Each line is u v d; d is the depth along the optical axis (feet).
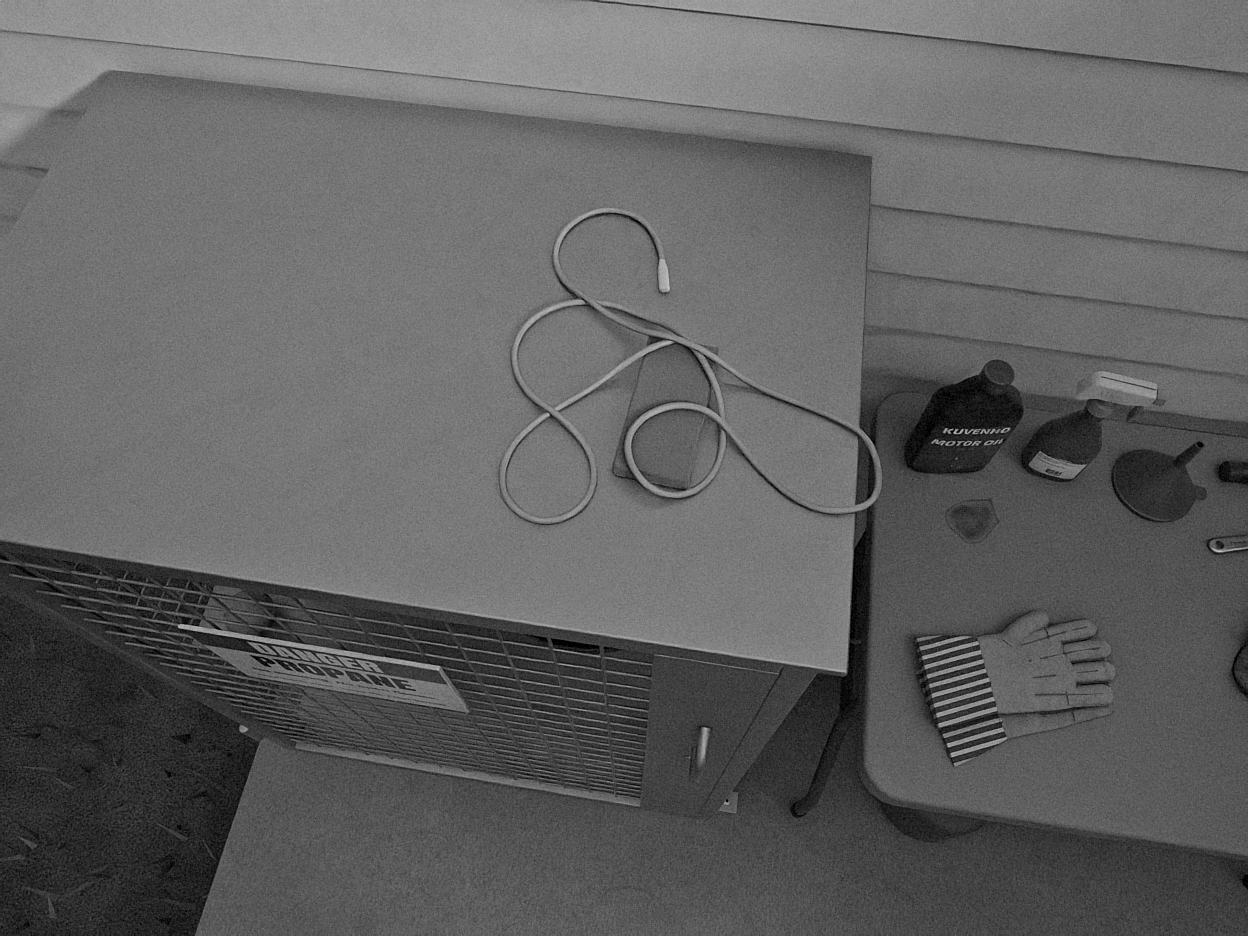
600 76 3.212
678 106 3.303
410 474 2.670
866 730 3.724
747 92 3.174
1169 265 3.592
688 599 2.495
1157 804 3.587
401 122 3.355
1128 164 3.209
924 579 4.028
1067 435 3.972
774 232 3.114
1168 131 3.043
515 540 2.574
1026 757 3.671
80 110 3.754
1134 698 3.785
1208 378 4.179
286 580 2.514
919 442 4.087
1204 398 4.295
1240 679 3.775
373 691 3.725
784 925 5.542
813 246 3.086
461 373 2.837
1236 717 3.749
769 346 2.892
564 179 3.224
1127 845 5.762
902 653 3.871
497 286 2.998
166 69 3.513
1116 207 3.367
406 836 5.767
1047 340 4.094
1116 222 3.423
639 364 2.856
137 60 3.497
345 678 3.581
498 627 2.575
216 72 3.489
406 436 2.730
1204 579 4.035
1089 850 5.748
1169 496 4.091
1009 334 4.100
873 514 4.184
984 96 3.045
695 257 3.060
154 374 2.829
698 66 3.120
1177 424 4.531
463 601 2.488
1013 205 3.434
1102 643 3.826
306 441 2.720
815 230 3.120
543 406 2.738
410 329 2.915
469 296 2.978
